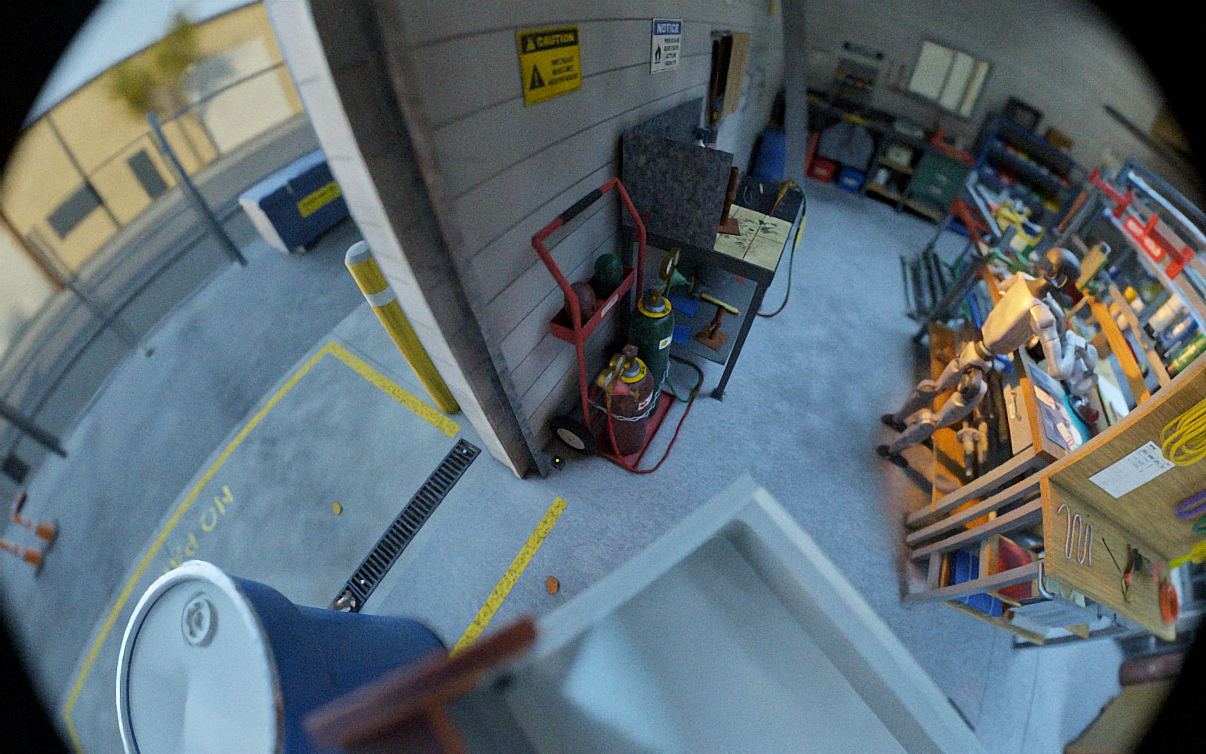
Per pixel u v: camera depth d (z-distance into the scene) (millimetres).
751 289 2079
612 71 923
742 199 1562
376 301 1219
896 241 2996
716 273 2003
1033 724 771
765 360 2083
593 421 1595
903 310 2331
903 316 2337
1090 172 1811
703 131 1504
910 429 1494
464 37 506
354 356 2173
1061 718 723
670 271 1309
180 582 497
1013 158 2235
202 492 1587
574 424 1572
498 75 623
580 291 1137
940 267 2416
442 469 1722
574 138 950
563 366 1591
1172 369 421
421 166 517
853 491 1600
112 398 2054
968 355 1156
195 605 474
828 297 2430
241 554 1406
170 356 2322
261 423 1880
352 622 859
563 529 1555
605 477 1693
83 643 848
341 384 2042
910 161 3250
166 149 1777
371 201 568
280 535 1486
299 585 1354
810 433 1796
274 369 2142
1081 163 1839
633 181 1235
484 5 491
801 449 1745
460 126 623
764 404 1906
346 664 657
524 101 724
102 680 775
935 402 1634
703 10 1155
